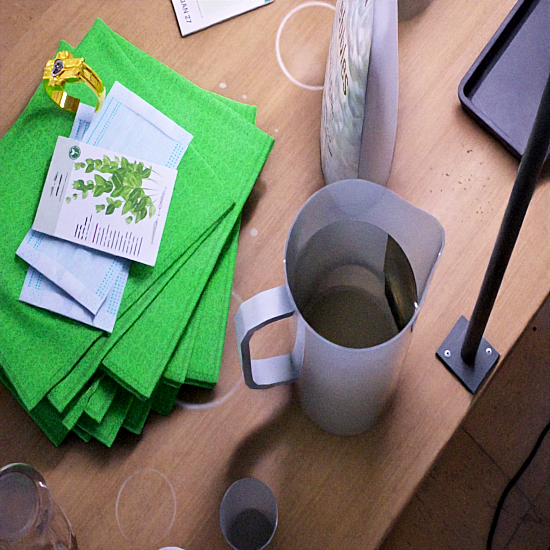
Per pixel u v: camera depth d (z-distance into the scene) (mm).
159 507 967
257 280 1045
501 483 1794
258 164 1027
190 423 995
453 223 1065
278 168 1089
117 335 967
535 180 752
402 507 966
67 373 960
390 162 1057
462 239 1059
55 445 985
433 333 1024
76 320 968
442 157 1092
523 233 1061
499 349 1018
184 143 1014
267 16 1155
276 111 1113
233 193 1017
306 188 1081
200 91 1050
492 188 1079
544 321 1896
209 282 1004
